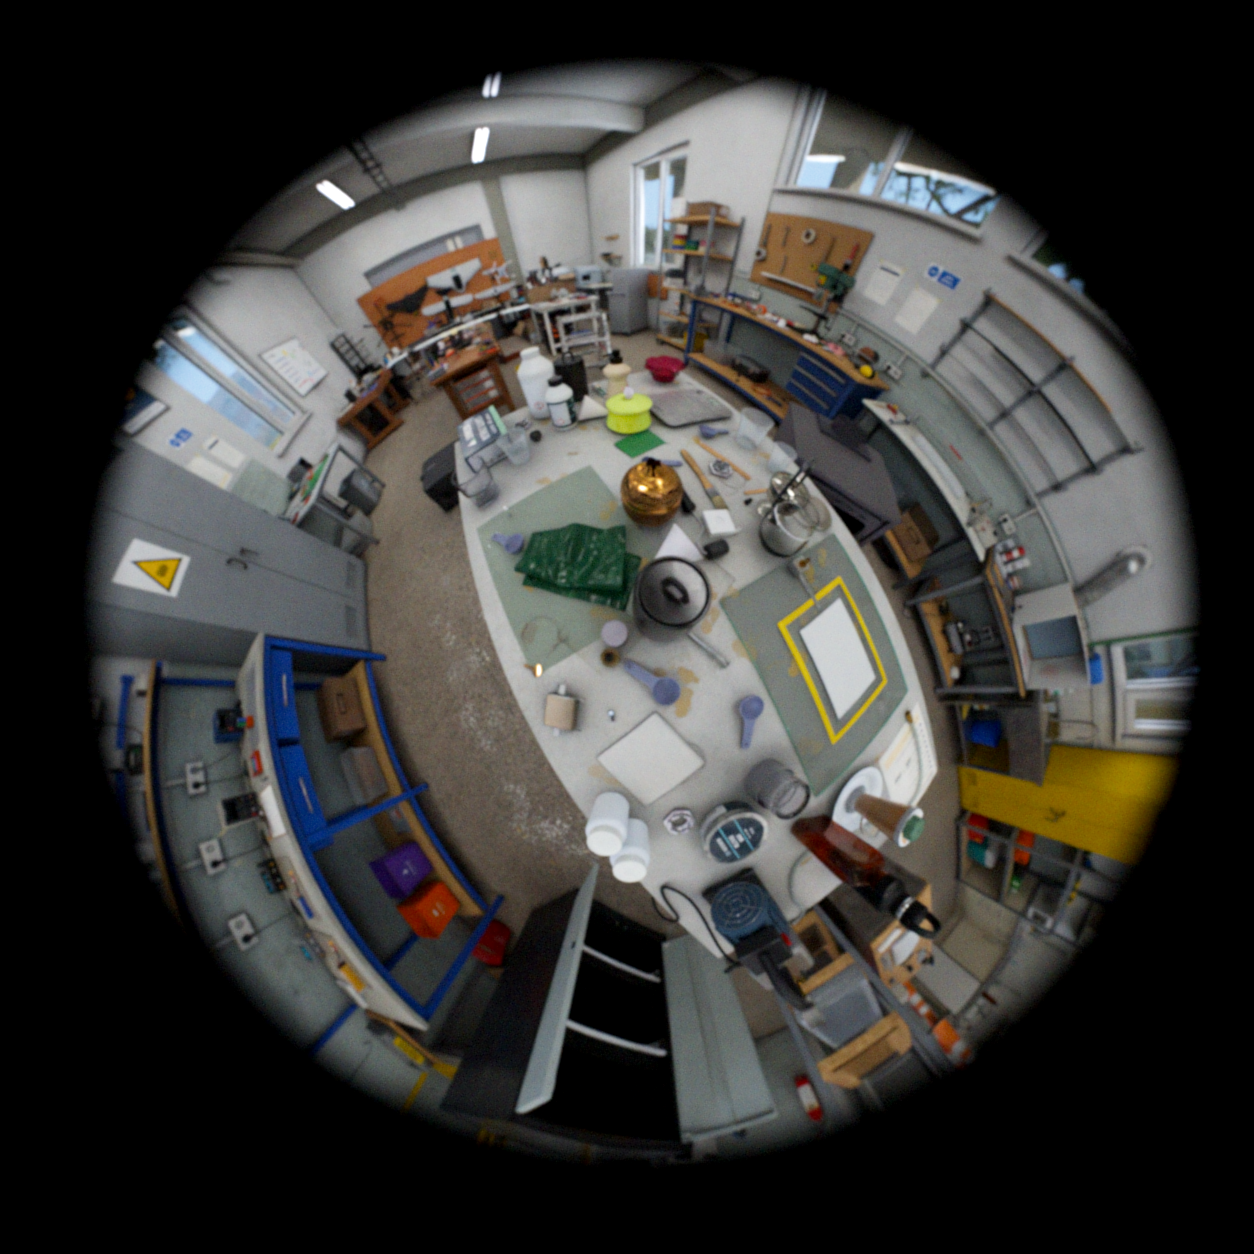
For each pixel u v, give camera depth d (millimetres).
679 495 349
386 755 837
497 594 393
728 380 1677
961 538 866
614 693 361
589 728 348
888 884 97
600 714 354
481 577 400
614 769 328
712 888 260
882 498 499
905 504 1290
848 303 561
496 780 1040
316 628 713
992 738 629
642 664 372
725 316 1468
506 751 1086
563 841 966
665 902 258
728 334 1599
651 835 305
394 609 1248
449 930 533
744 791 324
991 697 802
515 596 393
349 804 624
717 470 445
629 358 2007
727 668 372
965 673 1086
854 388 830
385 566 1327
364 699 904
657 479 324
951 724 1067
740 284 1012
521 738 1109
